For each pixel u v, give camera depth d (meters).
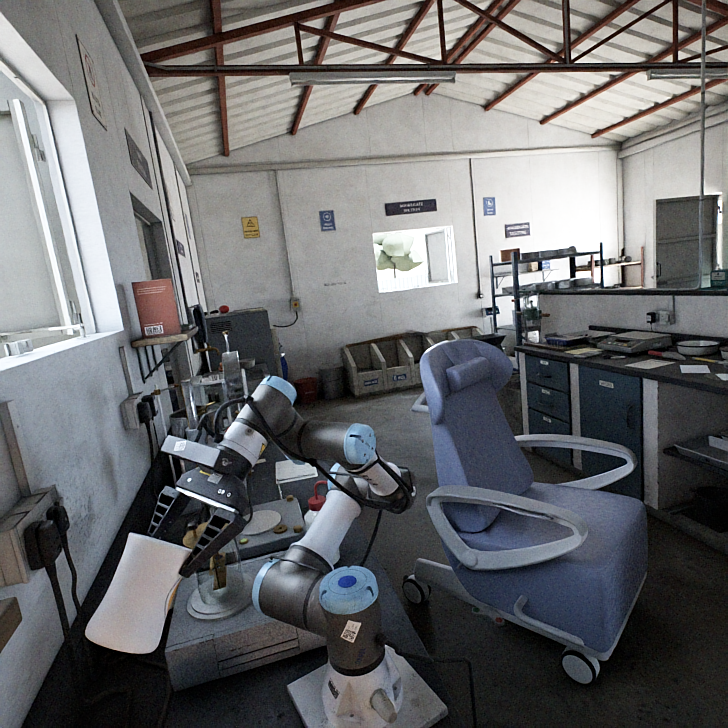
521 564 1.697
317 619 0.704
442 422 1.951
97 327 1.624
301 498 1.504
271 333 4.409
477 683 1.746
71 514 0.972
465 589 1.975
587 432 3.038
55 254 1.521
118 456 1.350
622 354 2.975
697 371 2.391
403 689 0.754
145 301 1.766
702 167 2.790
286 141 5.916
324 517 0.861
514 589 1.793
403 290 6.607
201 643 0.804
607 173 7.196
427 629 2.037
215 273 5.921
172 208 3.827
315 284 6.271
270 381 0.748
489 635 1.964
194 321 4.149
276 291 6.151
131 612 0.553
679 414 2.540
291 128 5.828
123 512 1.312
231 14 2.970
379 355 6.202
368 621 0.687
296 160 5.980
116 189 1.899
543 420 3.485
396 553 2.616
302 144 5.971
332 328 6.418
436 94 6.328
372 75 3.316
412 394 5.958
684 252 5.914
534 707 1.626
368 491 0.896
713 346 2.684
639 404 2.590
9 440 0.772
